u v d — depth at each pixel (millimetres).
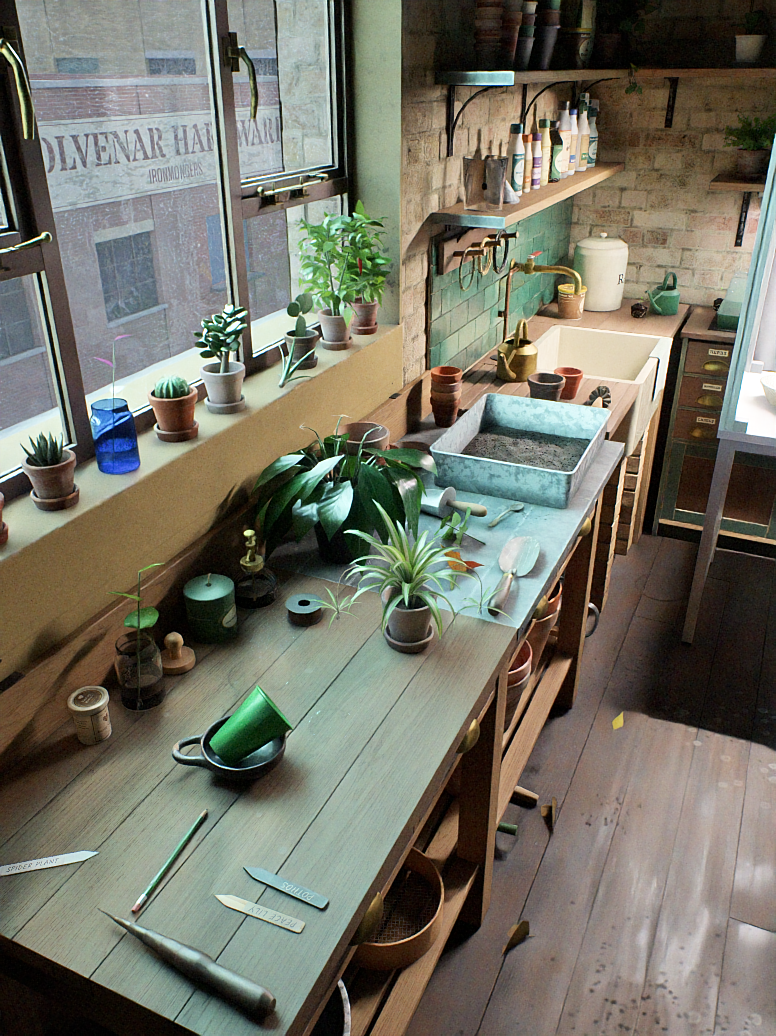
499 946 2000
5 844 1161
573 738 2616
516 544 1852
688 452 3517
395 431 2374
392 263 2246
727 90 3301
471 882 1914
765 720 2689
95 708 1297
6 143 1262
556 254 3611
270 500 1737
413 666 1502
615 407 2588
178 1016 951
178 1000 968
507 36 2262
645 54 3366
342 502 1650
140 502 1464
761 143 3125
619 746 2586
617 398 2646
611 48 3225
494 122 2688
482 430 2446
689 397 3421
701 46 3277
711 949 1995
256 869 1119
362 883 1104
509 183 2609
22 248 1283
